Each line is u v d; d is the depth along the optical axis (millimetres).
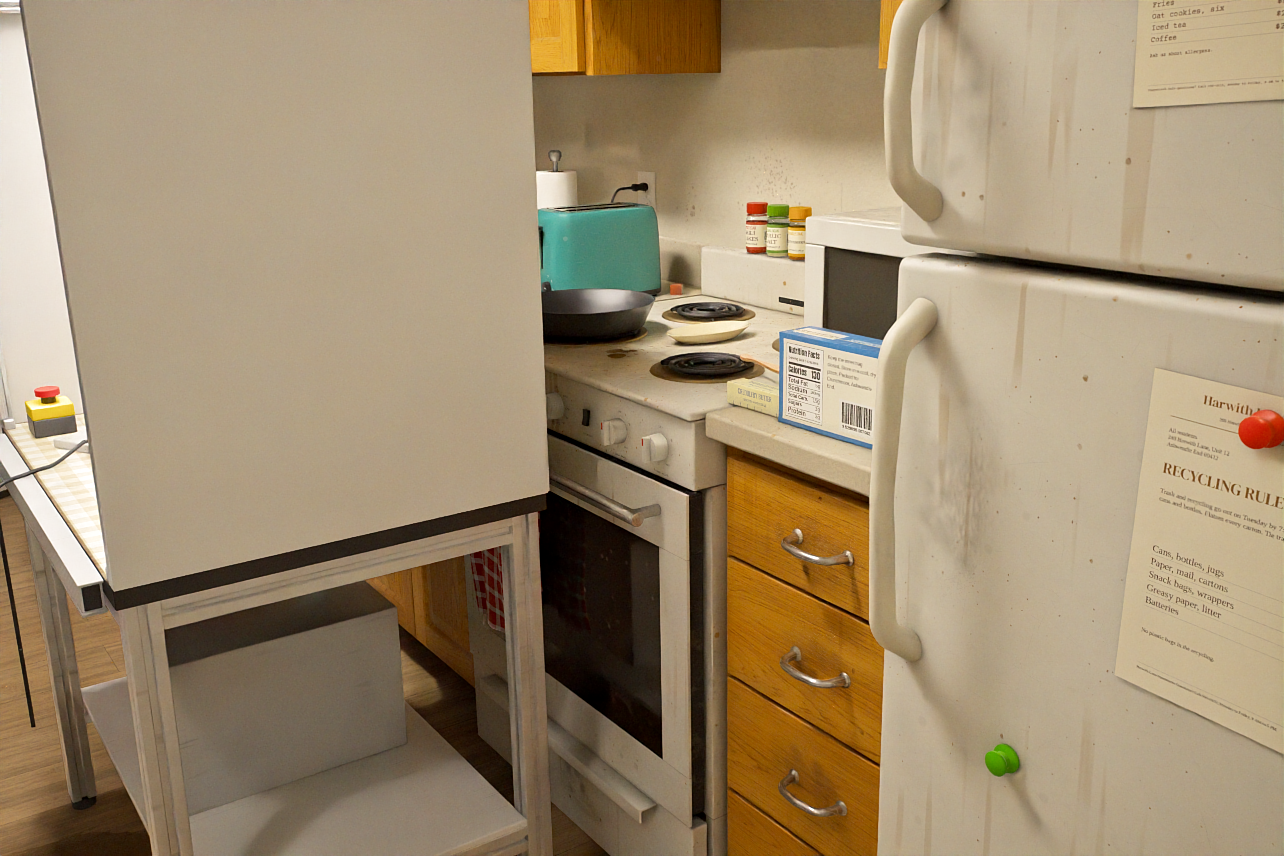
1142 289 1010
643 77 2792
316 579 1671
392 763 2131
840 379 1561
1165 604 1031
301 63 1491
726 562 1828
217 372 1516
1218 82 918
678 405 1766
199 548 1552
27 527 2271
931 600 1259
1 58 2127
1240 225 924
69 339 2282
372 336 1618
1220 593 988
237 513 1569
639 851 2068
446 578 2669
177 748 1610
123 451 1474
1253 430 918
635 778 2024
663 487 1804
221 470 1545
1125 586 1060
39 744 2680
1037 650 1155
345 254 1573
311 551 1643
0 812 2435
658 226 2843
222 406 1528
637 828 2060
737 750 1846
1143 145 978
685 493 1788
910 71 1101
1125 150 991
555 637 2306
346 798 2031
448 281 1662
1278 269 906
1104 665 1095
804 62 2352
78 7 1347
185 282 1471
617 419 1885
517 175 1685
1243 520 960
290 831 1946
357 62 1529
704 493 1796
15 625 1983
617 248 2556
